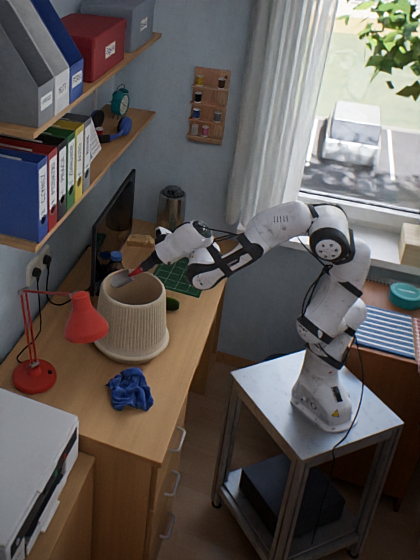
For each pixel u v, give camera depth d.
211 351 3.188
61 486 1.778
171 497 2.322
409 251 2.532
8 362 2.177
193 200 2.938
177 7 2.615
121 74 2.831
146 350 2.145
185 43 2.661
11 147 1.748
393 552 2.343
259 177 2.747
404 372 2.217
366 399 2.123
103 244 2.330
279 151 2.681
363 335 2.297
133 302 2.343
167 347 2.258
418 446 2.311
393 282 2.655
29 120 1.597
